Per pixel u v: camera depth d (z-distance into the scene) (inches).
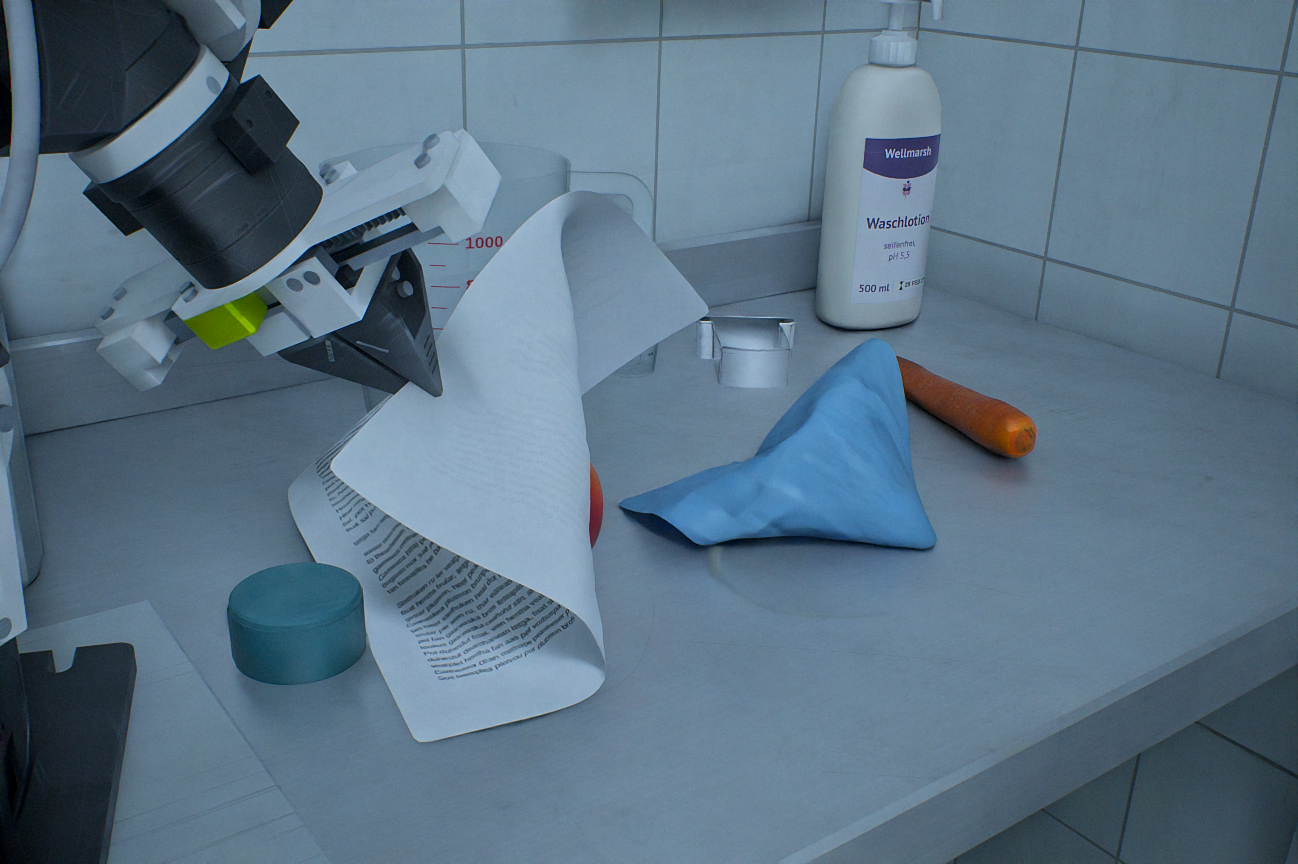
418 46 30.42
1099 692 19.50
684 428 28.82
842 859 16.46
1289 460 28.16
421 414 19.75
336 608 19.11
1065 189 36.66
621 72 33.99
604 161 34.59
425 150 16.72
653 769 17.44
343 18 29.15
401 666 19.51
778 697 19.12
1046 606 21.88
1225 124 32.47
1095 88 35.24
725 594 21.93
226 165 16.31
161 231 16.70
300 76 29.00
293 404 29.45
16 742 15.12
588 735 18.11
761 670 19.78
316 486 23.18
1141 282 35.30
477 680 19.22
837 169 34.50
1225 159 32.65
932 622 21.27
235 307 17.51
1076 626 21.30
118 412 28.22
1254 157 32.04
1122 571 23.14
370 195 16.67
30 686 17.42
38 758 15.99
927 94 33.93
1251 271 32.69
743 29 35.91
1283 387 32.63
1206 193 33.25
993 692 19.41
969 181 39.38
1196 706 21.25
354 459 18.21
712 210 37.36
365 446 18.48
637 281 24.77
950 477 26.76
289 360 19.21
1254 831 35.90
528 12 31.83
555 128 33.36
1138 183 34.76
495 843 15.98
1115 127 34.98
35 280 27.08
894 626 21.12
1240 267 32.91
